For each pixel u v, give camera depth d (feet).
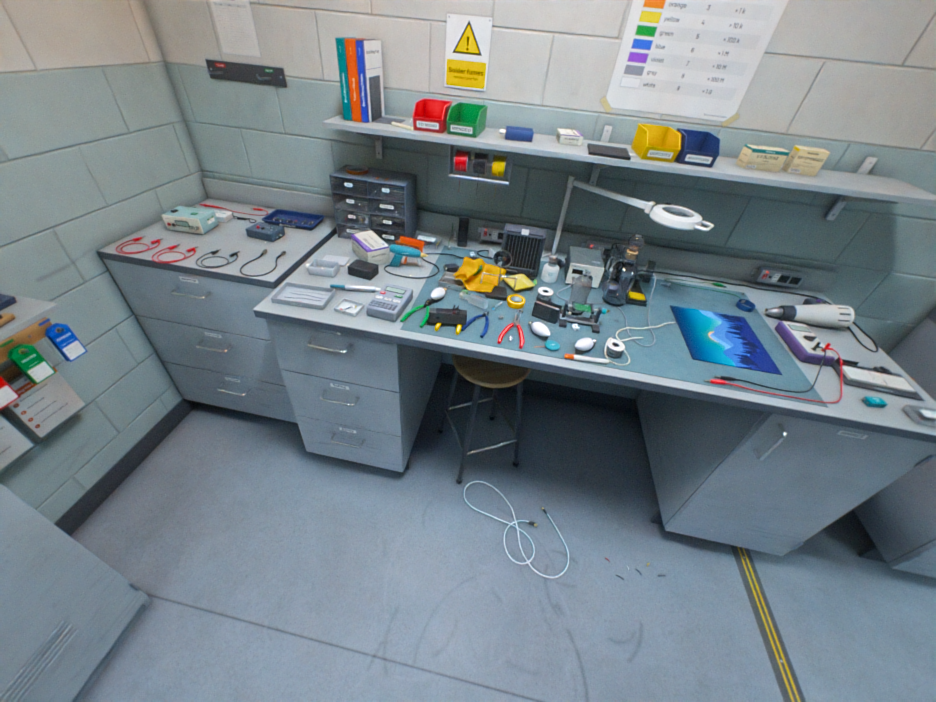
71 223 4.184
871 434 3.453
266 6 4.304
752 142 4.225
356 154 5.129
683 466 4.868
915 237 4.489
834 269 4.876
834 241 4.678
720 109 4.097
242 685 3.832
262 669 3.935
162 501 5.169
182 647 4.021
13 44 3.485
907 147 4.000
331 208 5.602
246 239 4.950
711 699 4.020
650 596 4.726
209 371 5.516
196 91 5.020
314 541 4.923
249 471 5.595
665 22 3.761
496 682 3.995
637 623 4.496
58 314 4.216
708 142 4.031
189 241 4.795
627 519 5.466
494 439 6.358
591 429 6.675
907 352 5.149
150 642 4.033
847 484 3.894
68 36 3.868
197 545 4.784
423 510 5.343
